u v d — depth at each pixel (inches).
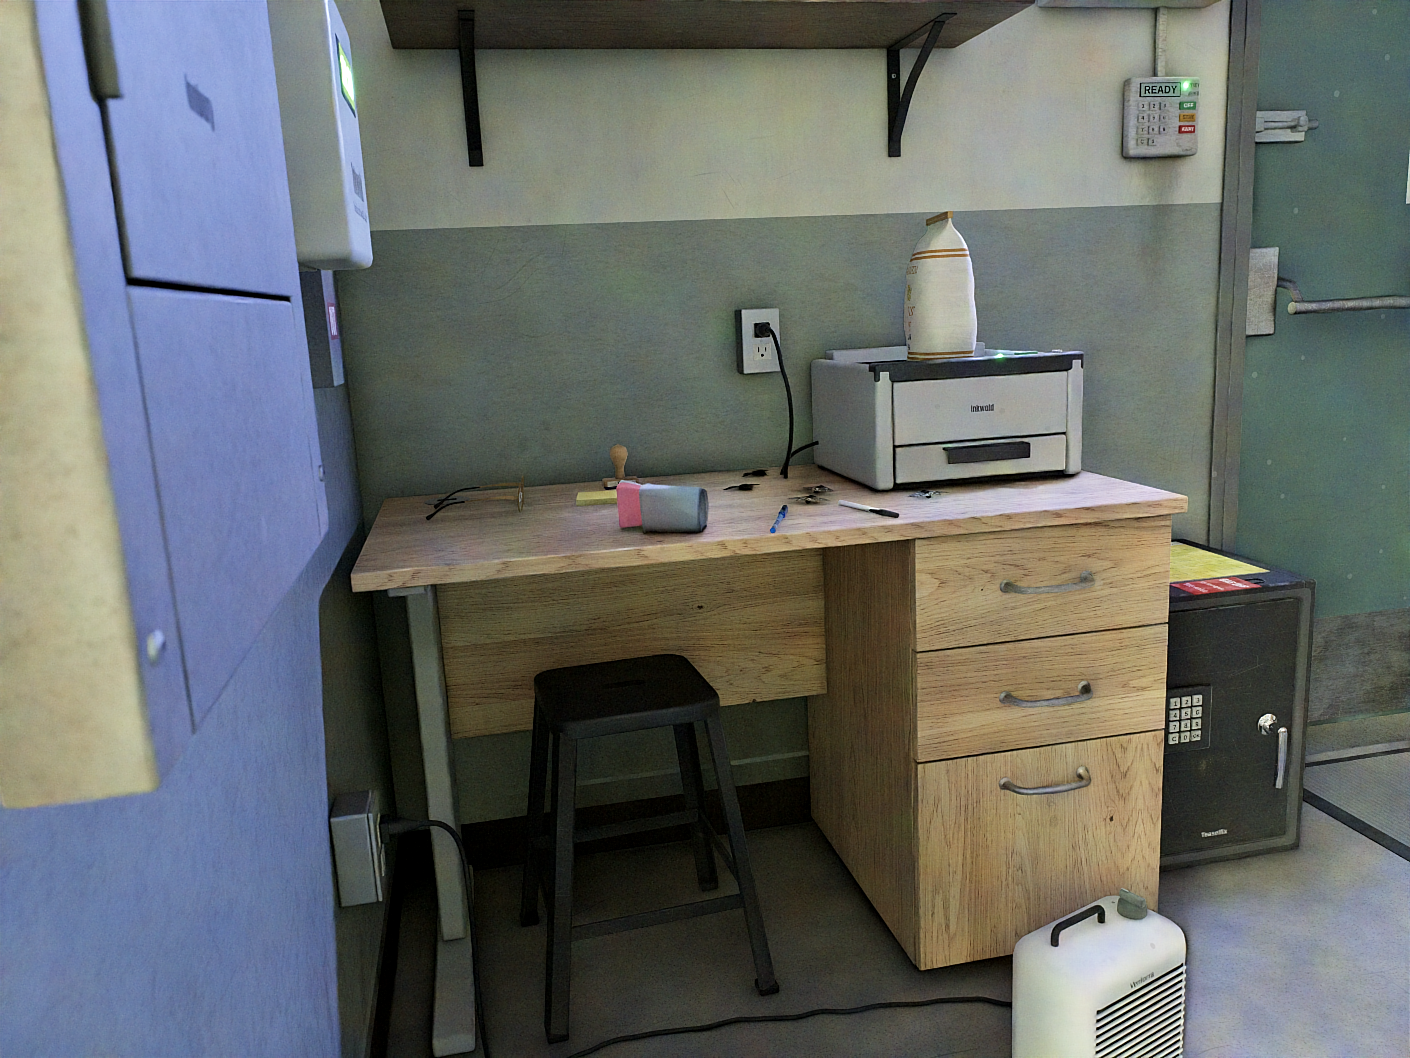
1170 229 85.46
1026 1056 56.10
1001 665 63.34
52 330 10.75
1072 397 70.14
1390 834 81.20
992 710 63.76
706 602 76.27
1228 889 75.50
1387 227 92.64
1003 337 84.17
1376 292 93.58
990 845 65.44
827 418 76.97
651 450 79.98
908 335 72.66
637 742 83.95
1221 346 87.86
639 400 79.12
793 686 78.85
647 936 73.30
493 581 72.83
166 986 25.81
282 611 44.13
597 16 65.77
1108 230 84.38
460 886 70.56
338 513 63.67
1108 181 83.64
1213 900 74.25
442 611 72.48
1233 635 75.80
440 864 69.92
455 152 73.41
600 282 77.00
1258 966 66.88
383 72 71.58
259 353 19.55
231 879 32.54
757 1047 61.82
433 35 68.28
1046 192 82.75
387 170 72.73
